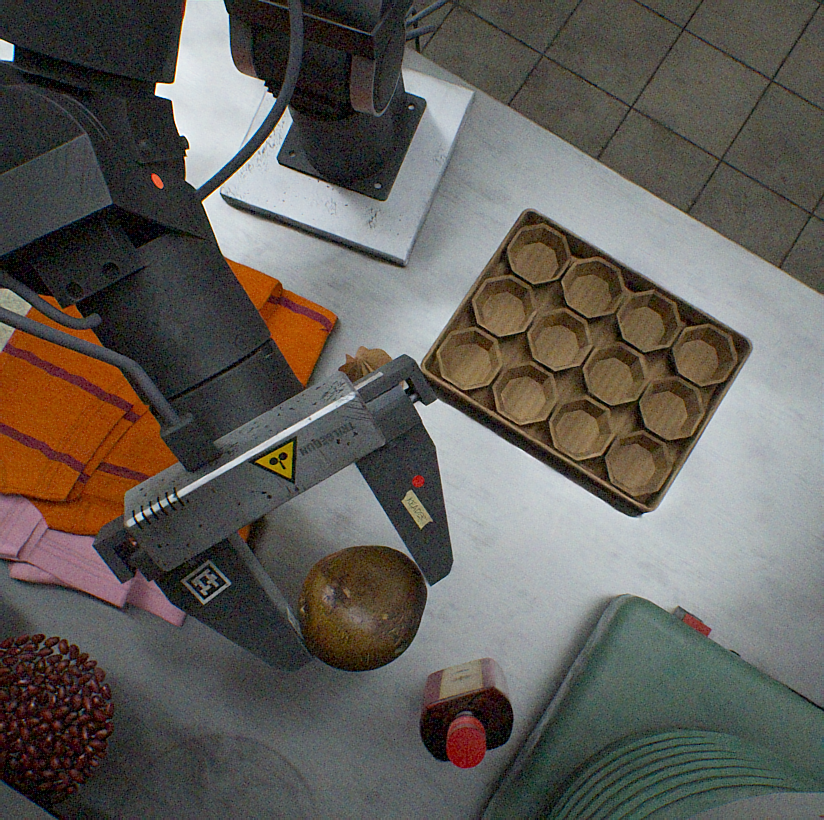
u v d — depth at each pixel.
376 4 0.450
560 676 0.582
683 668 0.513
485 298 0.615
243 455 0.279
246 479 0.281
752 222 1.533
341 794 0.565
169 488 0.279
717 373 0.610
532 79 1.564
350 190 0.621
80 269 0.284
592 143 1.547
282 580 0.586
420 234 0.630
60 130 0.267
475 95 0.649
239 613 0.346
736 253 0.635
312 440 0.285
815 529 0.604
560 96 1.560
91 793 0.560
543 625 0.587
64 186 0.267
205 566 0.338
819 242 1.531
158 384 0.308
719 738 0.477
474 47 1.570
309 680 0.576
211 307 0.307
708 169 1.547
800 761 0.506
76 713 0.479
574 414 0.608
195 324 0.304
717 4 1.601
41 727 0.476
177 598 0.337
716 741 0.463
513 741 0.574
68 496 0.565
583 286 0.624
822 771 0.506
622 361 0.614
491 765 0.571
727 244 0.636
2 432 0.566
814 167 1.554
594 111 1.558
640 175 1.541
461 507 0.598
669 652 0.514
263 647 0.352
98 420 0.570
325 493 0.597
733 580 0.596
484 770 0.571
